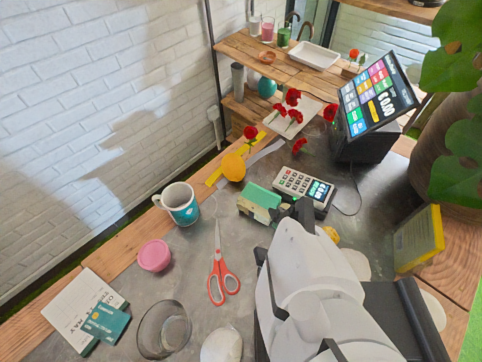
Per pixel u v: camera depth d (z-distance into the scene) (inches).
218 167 29.65
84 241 58.29
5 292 51.23
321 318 4.76
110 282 22.06
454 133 15.40
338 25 99.56
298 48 53.44
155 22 44.81
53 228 51.33
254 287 21.55
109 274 22.31
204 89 62.08
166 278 22.04
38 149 41.51
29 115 38.29
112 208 59.88
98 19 38.52
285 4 69.53
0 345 19.48
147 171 61.84
